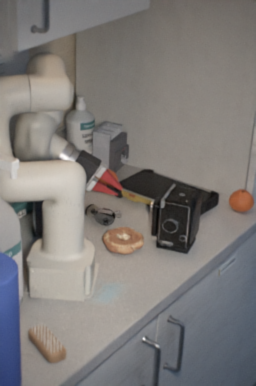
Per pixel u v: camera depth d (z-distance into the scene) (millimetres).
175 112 2043
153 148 2129
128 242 1757
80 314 1560
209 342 1991
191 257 1762
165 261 1743
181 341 1739
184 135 2057
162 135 2095
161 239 1770
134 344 1635
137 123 2124
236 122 1957
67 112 2230
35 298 1602
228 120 1967
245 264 2024
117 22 2029
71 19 1679
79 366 1423
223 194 2037
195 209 1734
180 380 1911
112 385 1612
